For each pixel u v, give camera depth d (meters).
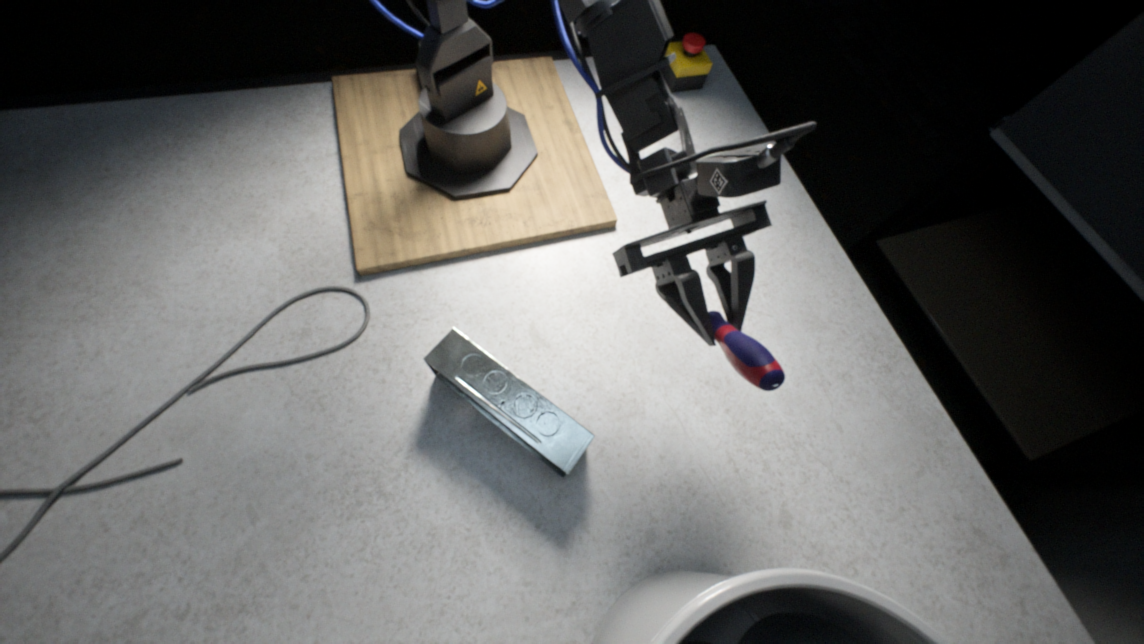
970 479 0.568
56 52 1.825
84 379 0.493
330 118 0.692
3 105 0.633
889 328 0.652
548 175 0.674
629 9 0.333
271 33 2.023
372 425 0.508
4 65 1.766
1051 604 0.516
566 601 0.458
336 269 0.585
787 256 0.686
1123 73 0.967
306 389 0.516
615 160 0.411
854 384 0.605
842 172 2.092
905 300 1.588
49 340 0.506
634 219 0.681
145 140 0.634
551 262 0.630
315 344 0.540
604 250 0.649
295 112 0.689
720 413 0.565
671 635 0.252
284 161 0.648
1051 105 1.087
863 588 0.274
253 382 0.512
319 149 0.664
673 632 0.252
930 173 2.162
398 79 0.721
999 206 2.120
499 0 0.480
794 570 0.276
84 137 0.624
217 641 0.412
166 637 0.410
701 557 0.491
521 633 0.442
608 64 0.360
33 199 0.575
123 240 0.566
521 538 0.478
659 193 0.373
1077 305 1.612
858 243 1.714
